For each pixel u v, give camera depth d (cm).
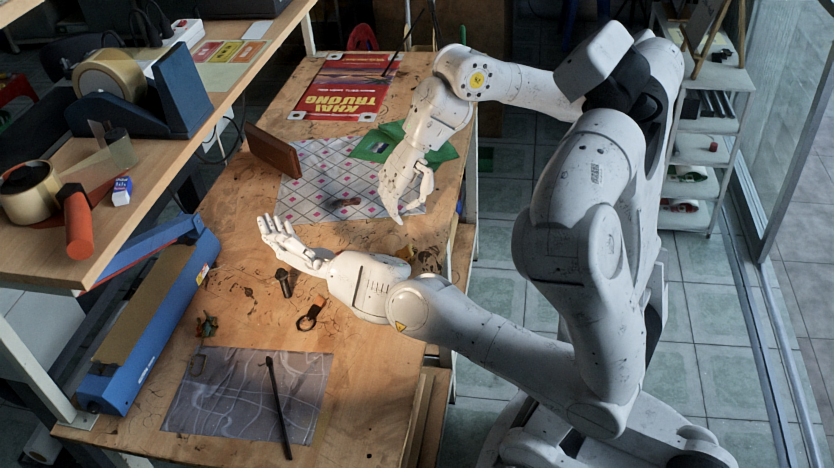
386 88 176.8
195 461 90.4
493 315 88.1
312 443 92.1
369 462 89.2
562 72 76.8
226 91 100.0
